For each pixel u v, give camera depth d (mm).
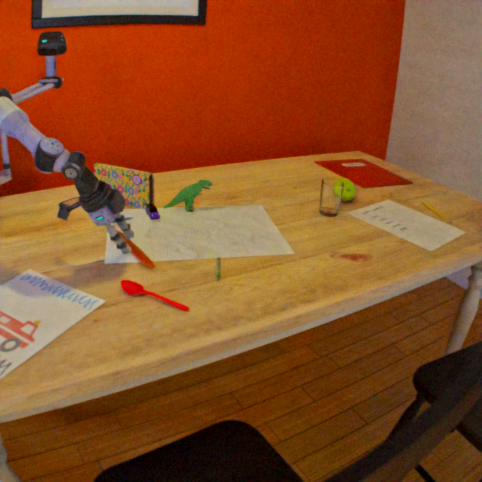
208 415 1552
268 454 893
